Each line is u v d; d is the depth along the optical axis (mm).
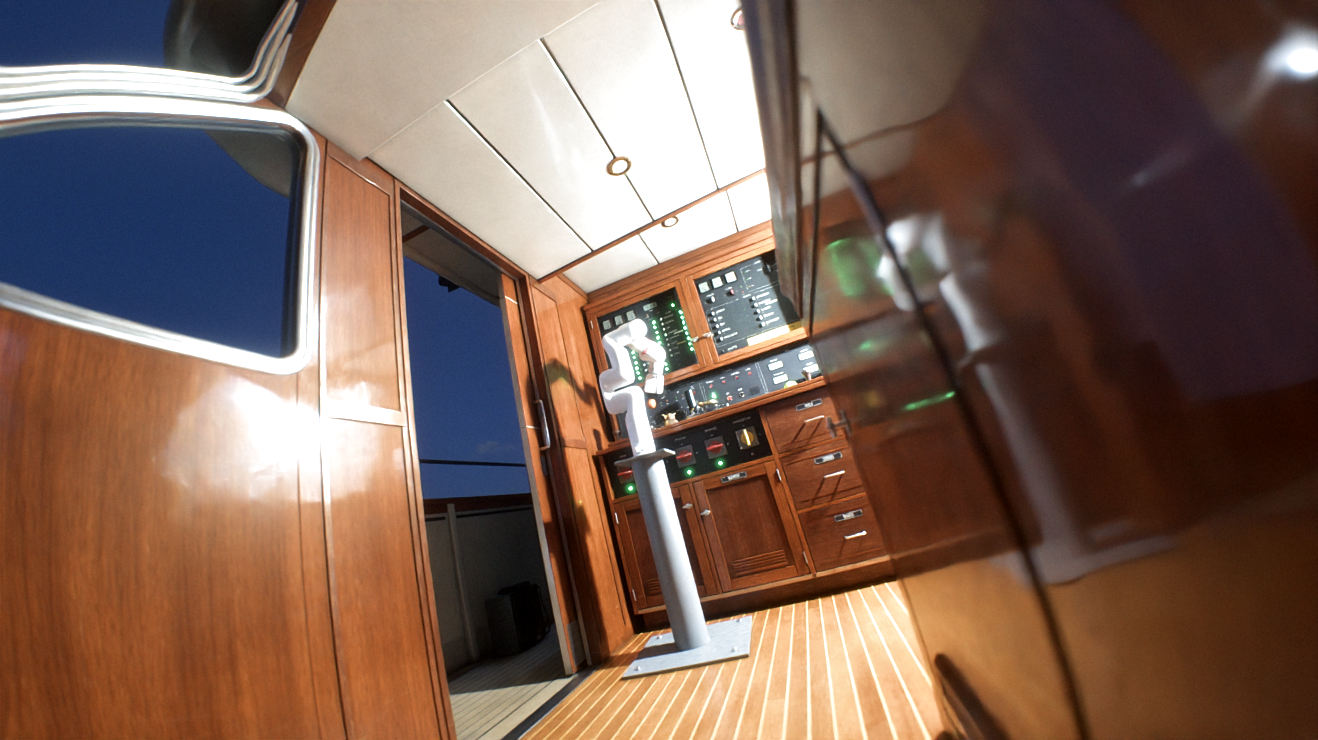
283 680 717
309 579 837
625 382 1968
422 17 1052
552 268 2336
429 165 1521
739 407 2111
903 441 440
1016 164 143
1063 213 129
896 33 183
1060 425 168
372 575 972
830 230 440
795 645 1396
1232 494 90
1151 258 101
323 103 1158
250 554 750
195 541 671
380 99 1210
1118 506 143
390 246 1398
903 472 484
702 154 1900
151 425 662
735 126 1800
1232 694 88
